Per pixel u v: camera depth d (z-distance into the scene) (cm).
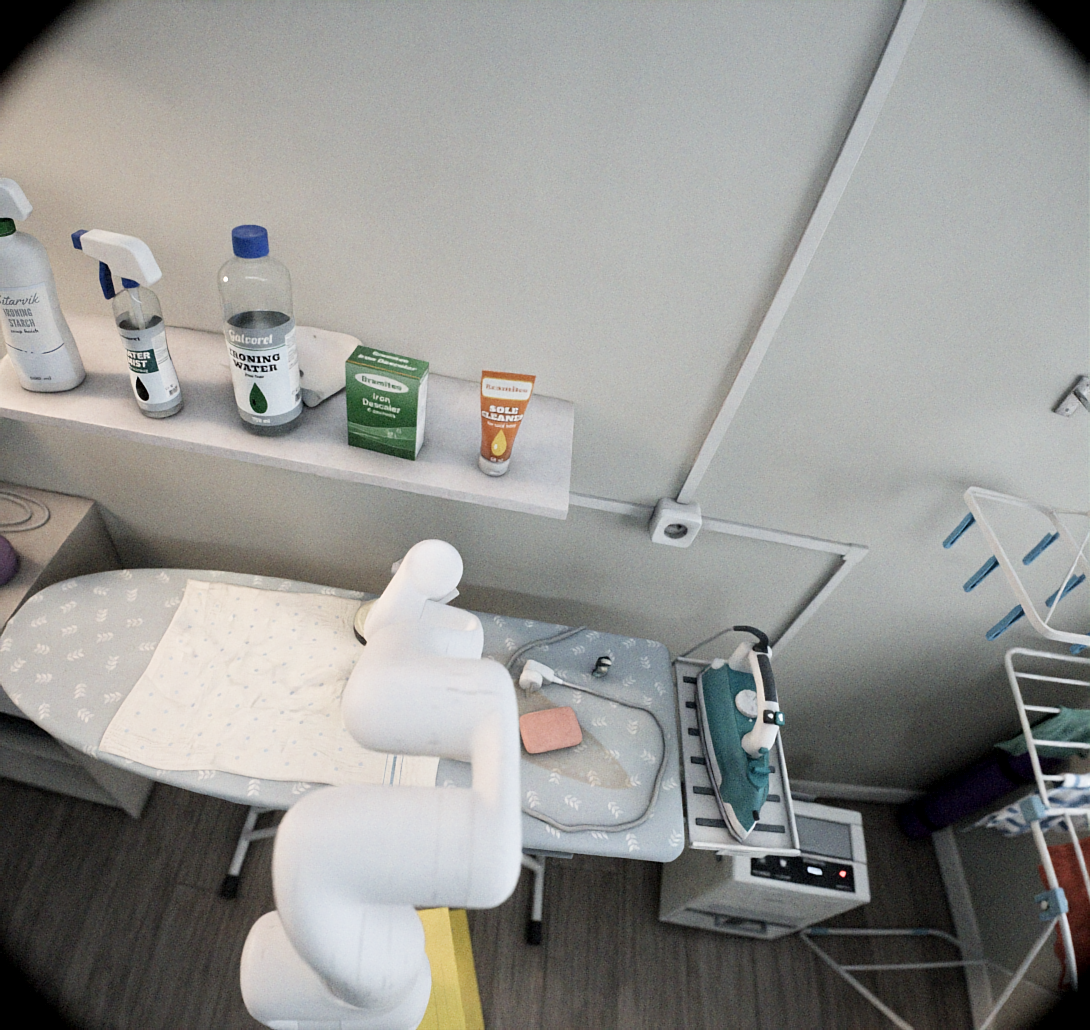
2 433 103.6
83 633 91.6
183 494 112.3
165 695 88.0
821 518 106.5
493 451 74.2
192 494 112.1
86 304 84.2
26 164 69.0
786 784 99.2
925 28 55.1
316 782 84.6
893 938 165.8
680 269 76.9
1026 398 85.9
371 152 68.8
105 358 78.5
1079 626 125.0
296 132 67.2
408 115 65.7
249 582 104.8
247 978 46.5
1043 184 64.5
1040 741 105.5
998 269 72.8
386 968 41.5
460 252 77.1
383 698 47.7
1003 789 158.2
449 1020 78.0
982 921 162.1
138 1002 122.0
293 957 47.6
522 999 141.5
